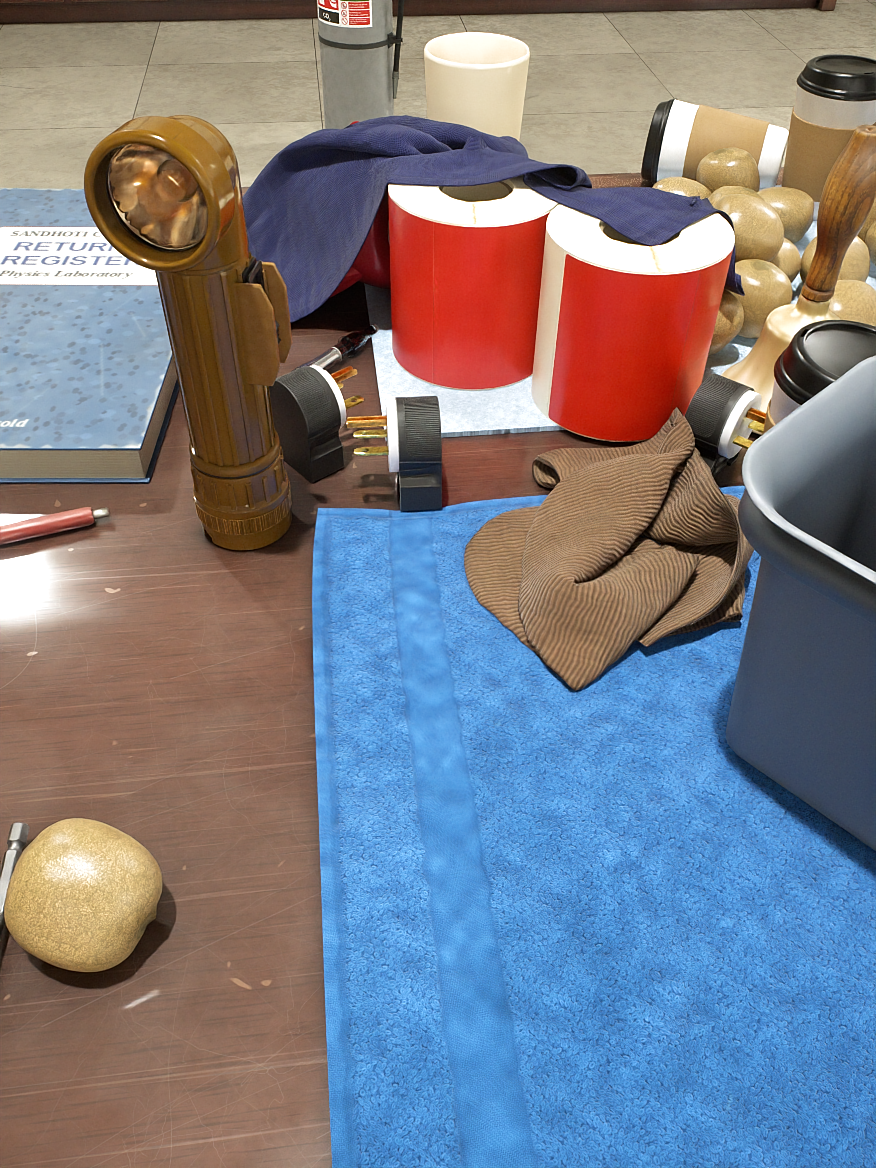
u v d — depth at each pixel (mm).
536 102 3252
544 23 3899
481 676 428
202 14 3851
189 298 395
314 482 530
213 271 389
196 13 3846
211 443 448
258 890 359
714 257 493
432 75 674
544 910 351
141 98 3225
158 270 367
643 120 3146
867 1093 308
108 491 522
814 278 523
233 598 466
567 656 426
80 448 510
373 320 647
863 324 438
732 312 587
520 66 667
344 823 375
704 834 374
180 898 357
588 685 426
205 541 495
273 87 3320
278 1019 326
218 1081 312
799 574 301
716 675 431
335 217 615
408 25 3854
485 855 366
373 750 399
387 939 342
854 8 4112
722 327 588
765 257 617
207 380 422
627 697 421
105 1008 328
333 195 614
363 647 440
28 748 403
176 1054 318
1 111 3121
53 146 2922
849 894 357
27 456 516
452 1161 293
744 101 3285
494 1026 321
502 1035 319
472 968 335
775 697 358
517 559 478
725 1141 298
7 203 721
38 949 319
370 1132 298
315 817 381
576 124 3113
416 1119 301
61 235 685
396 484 530
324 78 2690
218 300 398
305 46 3645
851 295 600
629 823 377
